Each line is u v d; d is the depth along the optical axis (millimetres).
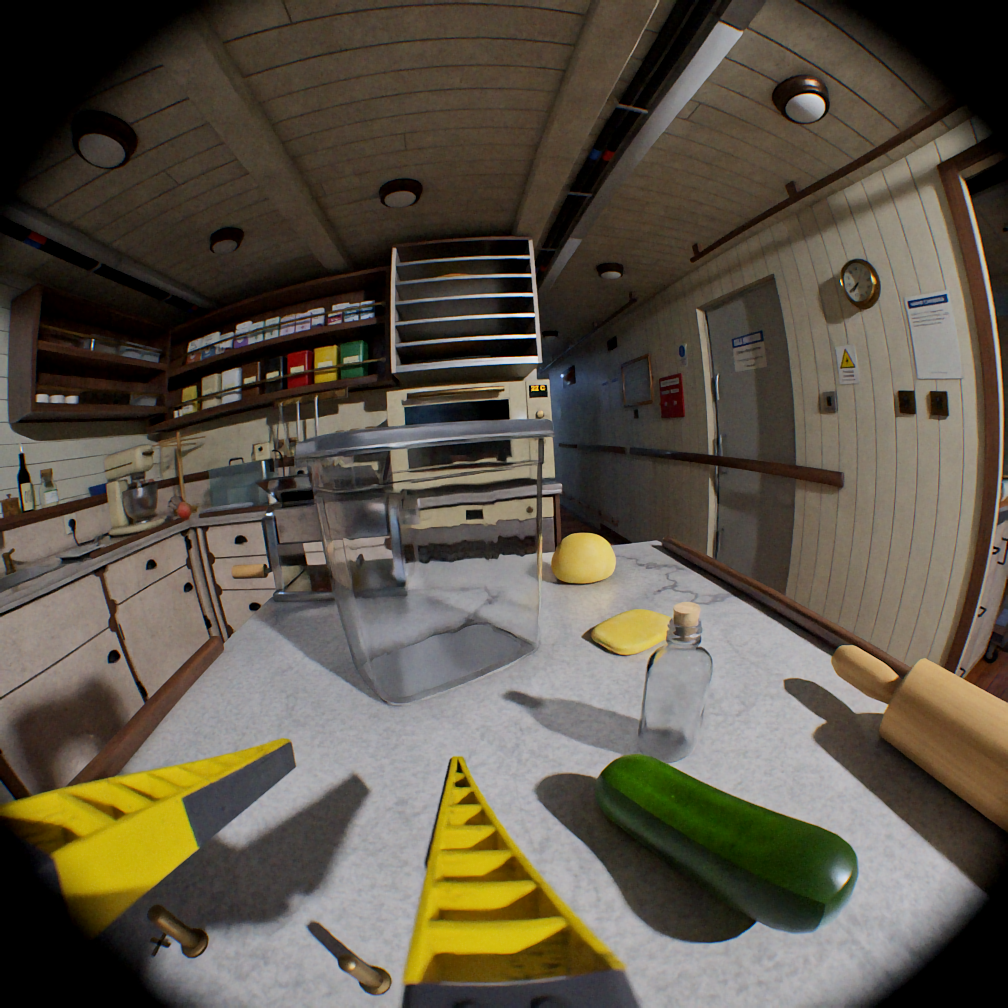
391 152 889
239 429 1951
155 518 1252
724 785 173
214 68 258
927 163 382
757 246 1444
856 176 640
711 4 238
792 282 1304
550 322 3532
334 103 550
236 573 523
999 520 595
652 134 779
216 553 1449
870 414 1061
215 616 1511
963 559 642
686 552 577
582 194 1243
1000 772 54
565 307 3062
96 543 901
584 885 124
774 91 435
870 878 67
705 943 73
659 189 1194
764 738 202
